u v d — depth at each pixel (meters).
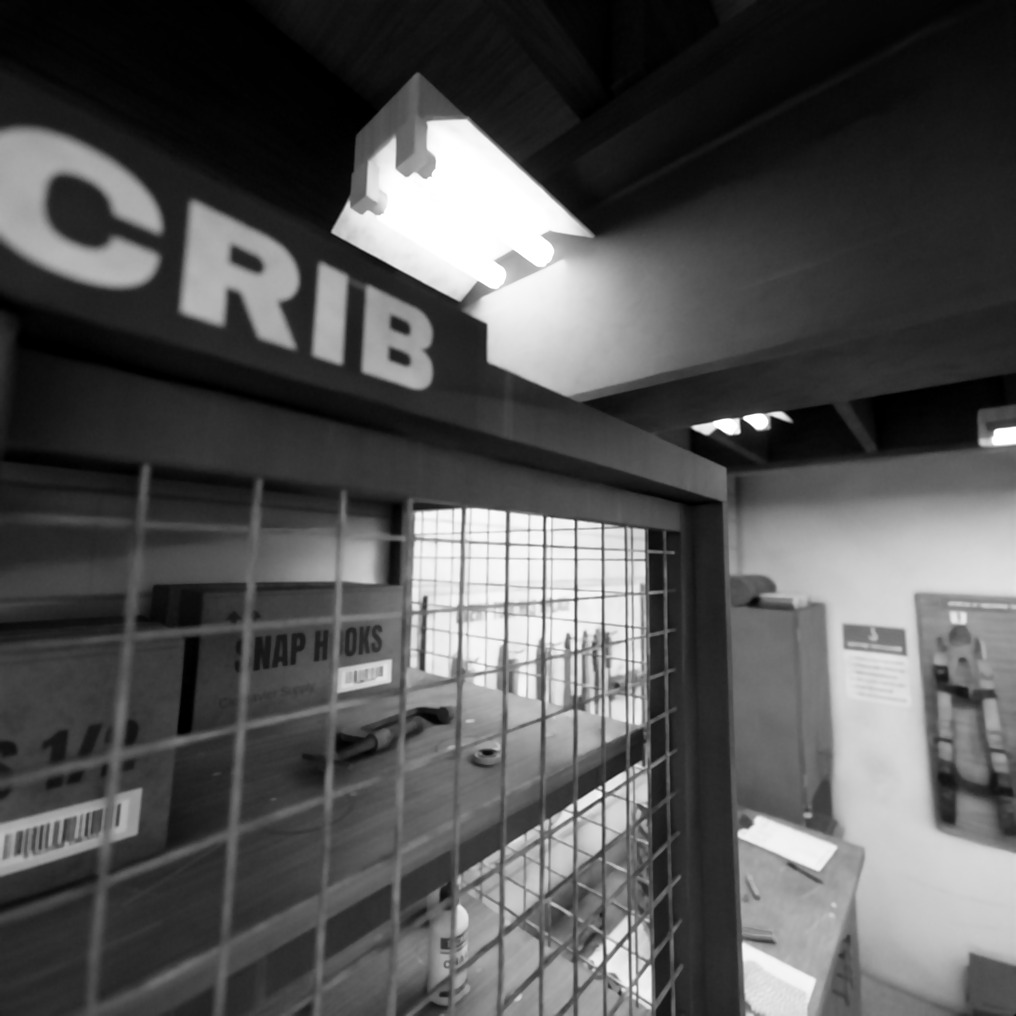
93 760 0.205
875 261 0.389
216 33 0.611
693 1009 0.589
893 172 0.388
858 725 2.527
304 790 0.477
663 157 0.505
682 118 0.462
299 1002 0.261
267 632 0.669
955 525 2.356
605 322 0.553
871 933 2.422
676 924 0.594
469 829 0.434
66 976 0.264
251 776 0.505
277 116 0.662
